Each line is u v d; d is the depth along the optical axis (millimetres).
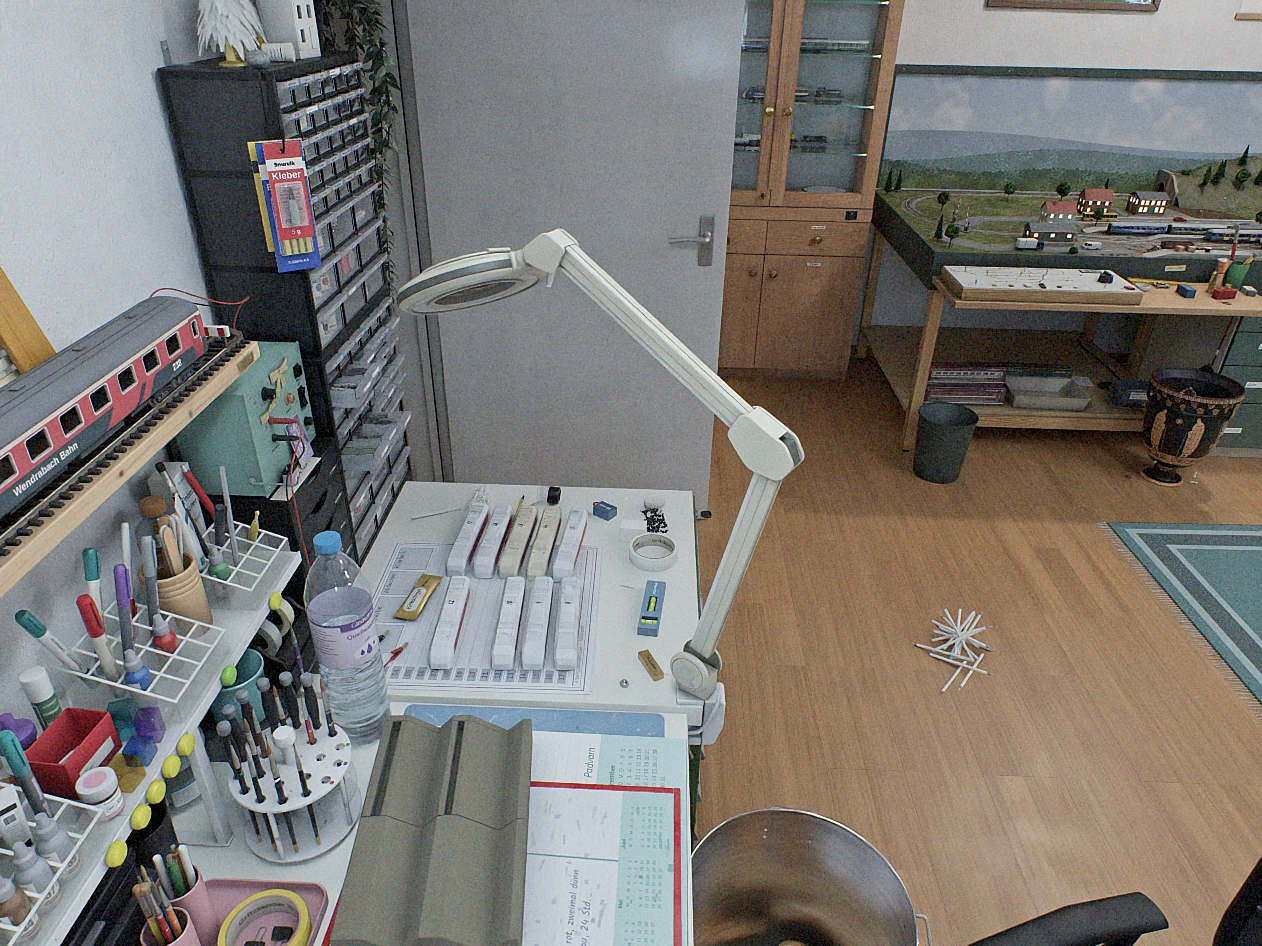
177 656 998
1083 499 3246
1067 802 2040
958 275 2984
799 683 2371
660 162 2460
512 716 1275
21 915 728
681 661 1258
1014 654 2488
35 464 740
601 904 1008
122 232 1106
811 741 2191
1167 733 2234
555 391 2823
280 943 969
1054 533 3041
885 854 1911
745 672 2406
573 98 2375
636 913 999
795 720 2253
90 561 954
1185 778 2108
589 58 2325
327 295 1380
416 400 2896
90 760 886
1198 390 3306
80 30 1013
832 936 1576
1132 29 3678
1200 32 3674
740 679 2381
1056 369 3664
